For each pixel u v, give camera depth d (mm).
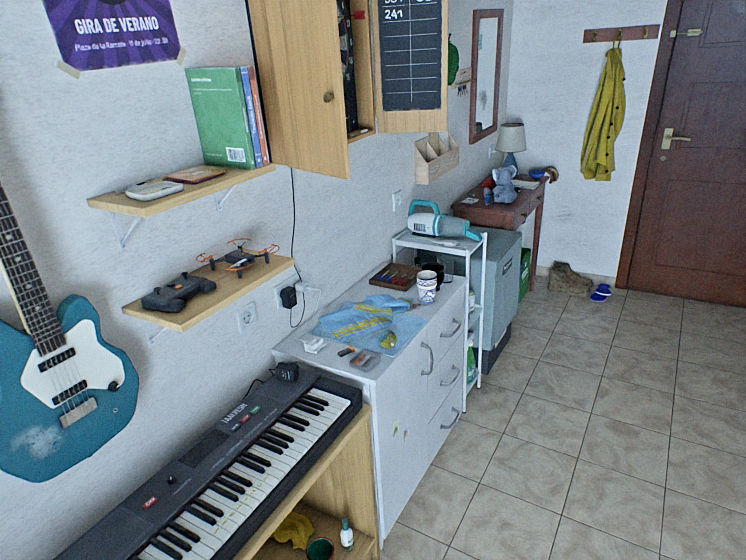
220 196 1459
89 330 1109
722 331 3135
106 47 1114
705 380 2736
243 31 1429
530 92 3455
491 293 2516
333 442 1465
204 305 1231
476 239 2314
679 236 3364
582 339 3136
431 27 1779
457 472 2264
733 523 1988
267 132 1562
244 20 1426
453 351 2220
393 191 2355
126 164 1198
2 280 1022
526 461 2299
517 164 3692
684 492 2118
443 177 2832
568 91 3339
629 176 3363
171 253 1350
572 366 2900
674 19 2926
